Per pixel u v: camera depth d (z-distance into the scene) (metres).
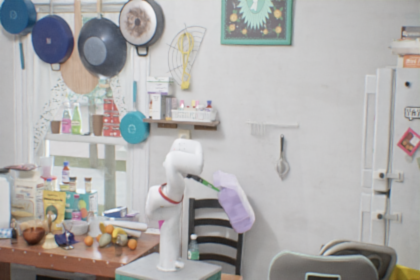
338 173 3.450
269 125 3.554
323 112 3.448
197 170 2.755
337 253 2.171
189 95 3.696
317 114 3.460
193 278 2.861
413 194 2.564
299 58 3.466
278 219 3.584
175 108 3.677
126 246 3.363
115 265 3.092
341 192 3.454
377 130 2.589
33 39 3.892
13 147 4.131
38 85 4.047
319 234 3.514
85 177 3.748
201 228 3.744
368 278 2.125
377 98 2.578
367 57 3.347
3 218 3.567
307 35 3.441
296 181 3.531
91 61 3.759
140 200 3.841
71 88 3.962
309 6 3.424
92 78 3.898
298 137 3.506
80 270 3.160
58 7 3.953
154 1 3.668
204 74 3.655
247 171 3.620
